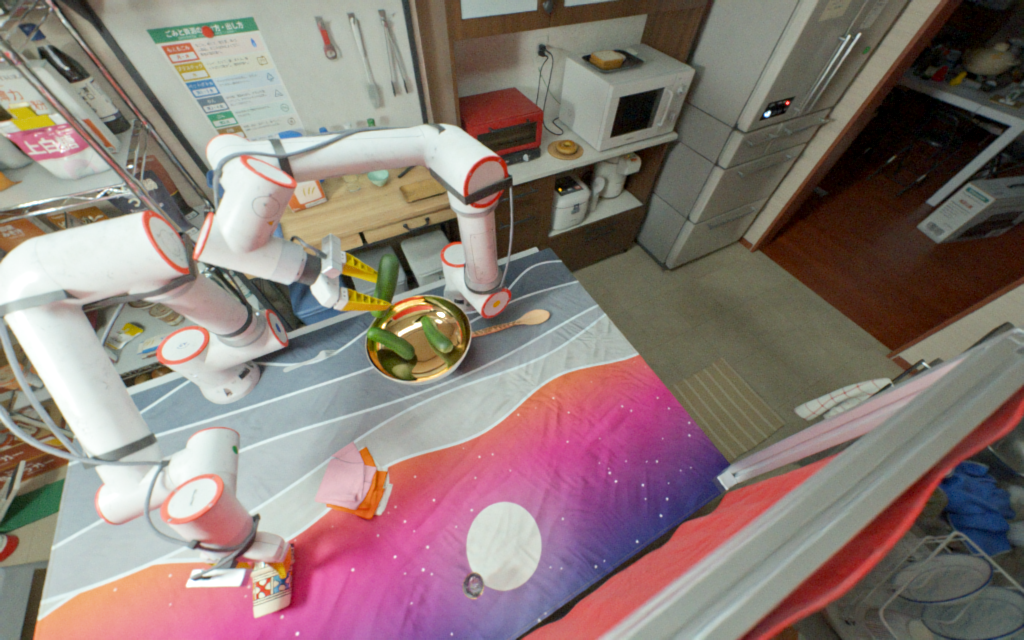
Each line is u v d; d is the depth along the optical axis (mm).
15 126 875
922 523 912
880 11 1502
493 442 998
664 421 1047
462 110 1508
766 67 1516
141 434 618
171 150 1294
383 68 1417
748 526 321
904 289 2470
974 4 3762
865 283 2494
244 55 1205
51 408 1679
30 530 1501
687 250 2338
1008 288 1622
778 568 278
